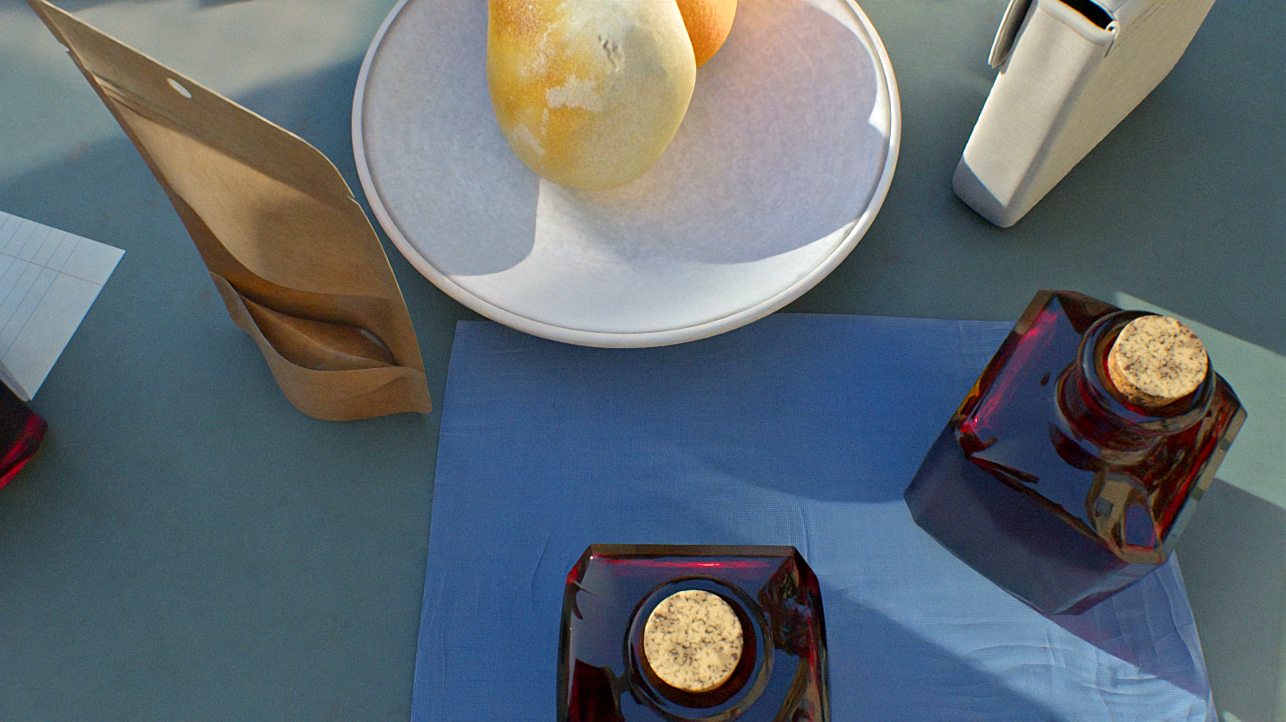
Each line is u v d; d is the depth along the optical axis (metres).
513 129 0.484
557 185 0.514
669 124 0.466
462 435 0.471
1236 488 0.461
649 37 0.451
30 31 0.568
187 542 0.454
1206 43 0.560
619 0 0.452
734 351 0.487
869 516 0.456
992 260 0.508
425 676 0.429
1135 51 0.443
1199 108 0.543
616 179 0.479
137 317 0.498
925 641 0.434
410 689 0.429
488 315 0.449
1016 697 0.425
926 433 0.471
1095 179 0.526
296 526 0.457
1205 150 0.533
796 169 0.504
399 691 0.428
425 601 0.442
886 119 0.488
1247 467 0.465
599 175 0.476
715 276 0.477
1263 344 0.489
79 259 0.511
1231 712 0.423
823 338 0.490
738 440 0.469
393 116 0.499
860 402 0.477
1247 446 0.469
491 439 0.471
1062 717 0.422
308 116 0.544
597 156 0.468
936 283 0.503
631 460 0.465
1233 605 0.440
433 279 0.455
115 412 0.479
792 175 0.504
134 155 0.535
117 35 0.567
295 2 0.575
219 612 0.442
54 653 0.436
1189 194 0.522
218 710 0.426
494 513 0.457
